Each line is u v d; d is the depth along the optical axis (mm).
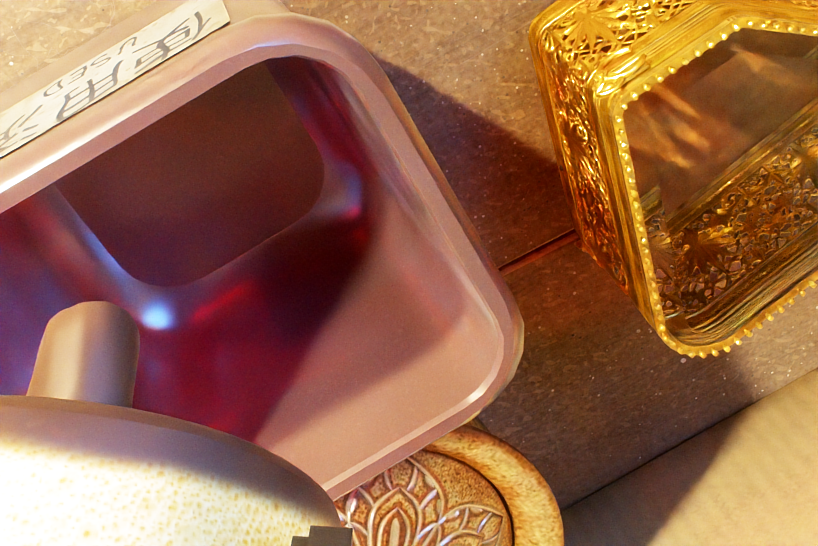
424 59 431
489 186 460
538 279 485
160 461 163
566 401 516
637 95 355
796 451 510
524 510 436
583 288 492
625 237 393
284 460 179
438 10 425
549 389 511
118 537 156
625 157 363
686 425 538
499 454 418
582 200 432
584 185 423
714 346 407
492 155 455
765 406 534
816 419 518
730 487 511
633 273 400
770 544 483
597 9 398
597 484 541
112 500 158
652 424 533
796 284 404
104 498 158
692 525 505
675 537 504
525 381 506
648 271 386
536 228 474
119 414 164
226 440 171
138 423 164
